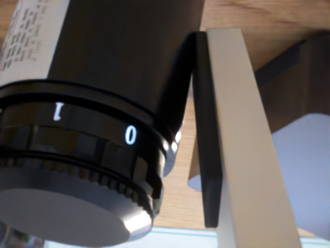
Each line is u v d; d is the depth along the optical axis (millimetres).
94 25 108
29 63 106
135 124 106
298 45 288
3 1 300
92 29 107
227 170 96
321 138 275
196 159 328
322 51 272
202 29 293
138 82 106
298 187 315
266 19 281
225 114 105
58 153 99
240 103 107
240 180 95
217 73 112
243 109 106
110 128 103
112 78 104
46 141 99
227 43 118
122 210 103
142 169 104
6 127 103
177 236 500
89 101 103
